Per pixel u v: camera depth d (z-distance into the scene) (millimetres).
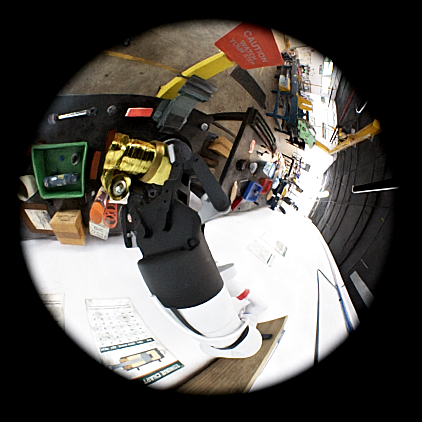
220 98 951
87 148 103
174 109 231
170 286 51
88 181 189
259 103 1305
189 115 356
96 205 179
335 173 2256
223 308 54
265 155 1014
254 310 201
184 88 139
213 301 54
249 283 502
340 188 1601
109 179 77
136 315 128
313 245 1392
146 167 103
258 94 1062
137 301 205
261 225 1342
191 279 57
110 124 138
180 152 105
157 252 82
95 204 178
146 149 91
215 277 70
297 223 2451
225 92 867
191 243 78
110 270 248
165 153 109
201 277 62
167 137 375
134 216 92
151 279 52
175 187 88
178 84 280
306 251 1052
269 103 1415
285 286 461
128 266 346
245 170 915
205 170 86
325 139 2061
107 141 177
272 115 1527
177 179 89
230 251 744
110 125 142
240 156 764
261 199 1714
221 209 76
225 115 761
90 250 223
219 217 1152
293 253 924
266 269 638
